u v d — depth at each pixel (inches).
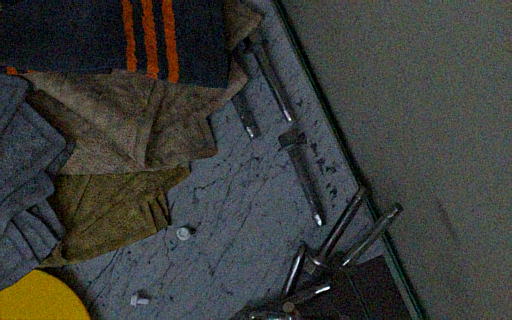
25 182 30.28
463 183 24.11
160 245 32.61
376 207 34.00
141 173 32.19
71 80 31.64
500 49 18.96
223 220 32.95
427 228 28.78
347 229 33.08
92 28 31.20
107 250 32.01
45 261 31.35
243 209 33.09
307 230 33.00
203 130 33.27
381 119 29.07
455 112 22.72
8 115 31.11
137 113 31.39
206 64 31.98
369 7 26.00
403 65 25.10
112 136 31.17
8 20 31.55
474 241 25.01
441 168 25.33
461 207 24.97
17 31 31.36
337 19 29.53
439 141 24.65
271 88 33.86
